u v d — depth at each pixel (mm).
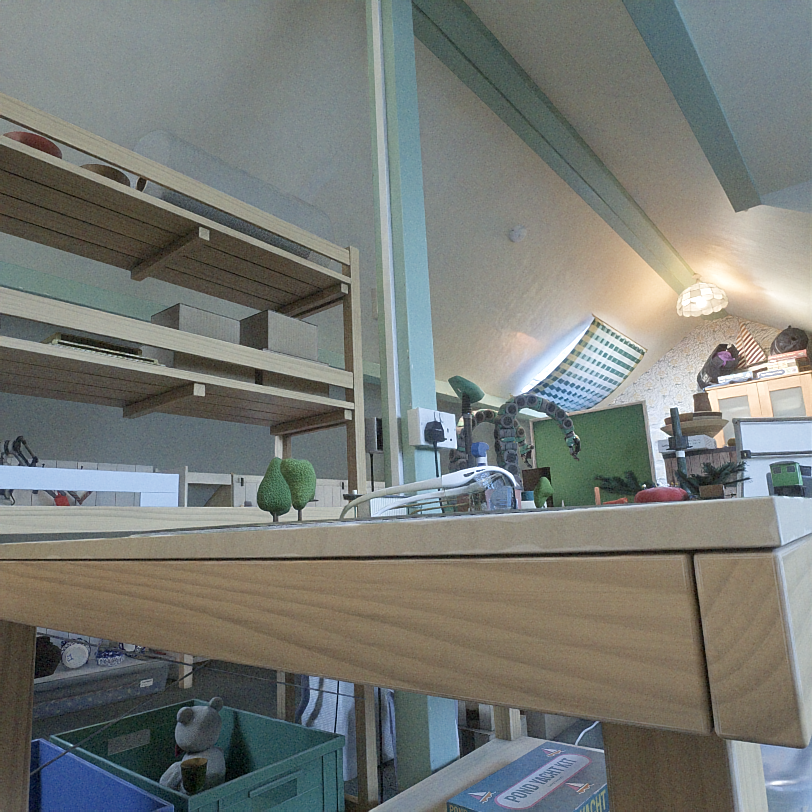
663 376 5960
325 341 3380
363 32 2164
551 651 167
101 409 2958
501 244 3466
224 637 261
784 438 2247
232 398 1243
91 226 1145
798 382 4770
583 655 162
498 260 3566
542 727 1943
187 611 282
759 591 137
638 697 151
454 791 1075
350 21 2112
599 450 4127
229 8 1899
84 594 352
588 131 2822
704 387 5534
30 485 907
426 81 2439
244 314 2938
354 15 2103
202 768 1173
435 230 3125
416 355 1461
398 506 753
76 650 2678
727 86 2074
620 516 159
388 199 1547
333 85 2266
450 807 913
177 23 1862
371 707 1292
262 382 1305
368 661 208
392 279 1500
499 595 180
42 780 1284
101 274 2403
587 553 168
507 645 176
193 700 1627
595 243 3912
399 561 206
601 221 3758
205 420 3403
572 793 920
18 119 918
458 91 2547
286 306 1597
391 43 1637
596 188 3352
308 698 1789
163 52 1906
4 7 1622
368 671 208
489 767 1176
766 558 138
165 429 3298
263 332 1365
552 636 168
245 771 1460
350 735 1744
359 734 1277
